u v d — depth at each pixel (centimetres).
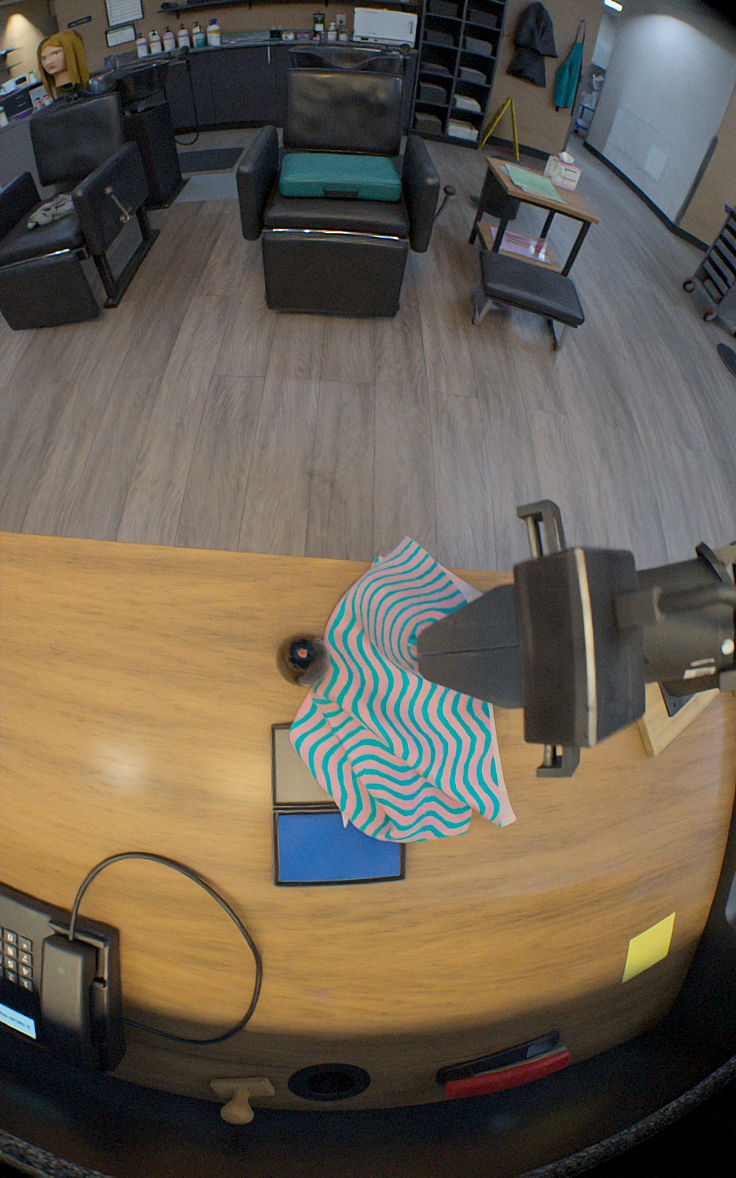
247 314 156.0
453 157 231.9
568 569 13.0
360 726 34.9
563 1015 22.4
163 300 161.1
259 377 144.2
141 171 133.9
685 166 167.9
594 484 130.7
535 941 27.5
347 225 117.5
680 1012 15.5
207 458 133.2
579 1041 19.6
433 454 133.5
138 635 39.0
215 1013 25.4
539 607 14.1
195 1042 23.2
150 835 32.7
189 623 39.5
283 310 156.6
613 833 31.1
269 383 143.2
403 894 30.7
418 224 115.4
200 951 28.4
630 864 29.4
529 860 31.1
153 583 40.7
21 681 37.2
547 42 125.6
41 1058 17.7
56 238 119.0
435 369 146.0
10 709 36.2
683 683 31.4
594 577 12.7
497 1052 21.1
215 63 183.4
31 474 132.8
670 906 26.1
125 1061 21.0
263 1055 23.0
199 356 148.4
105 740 35.6
